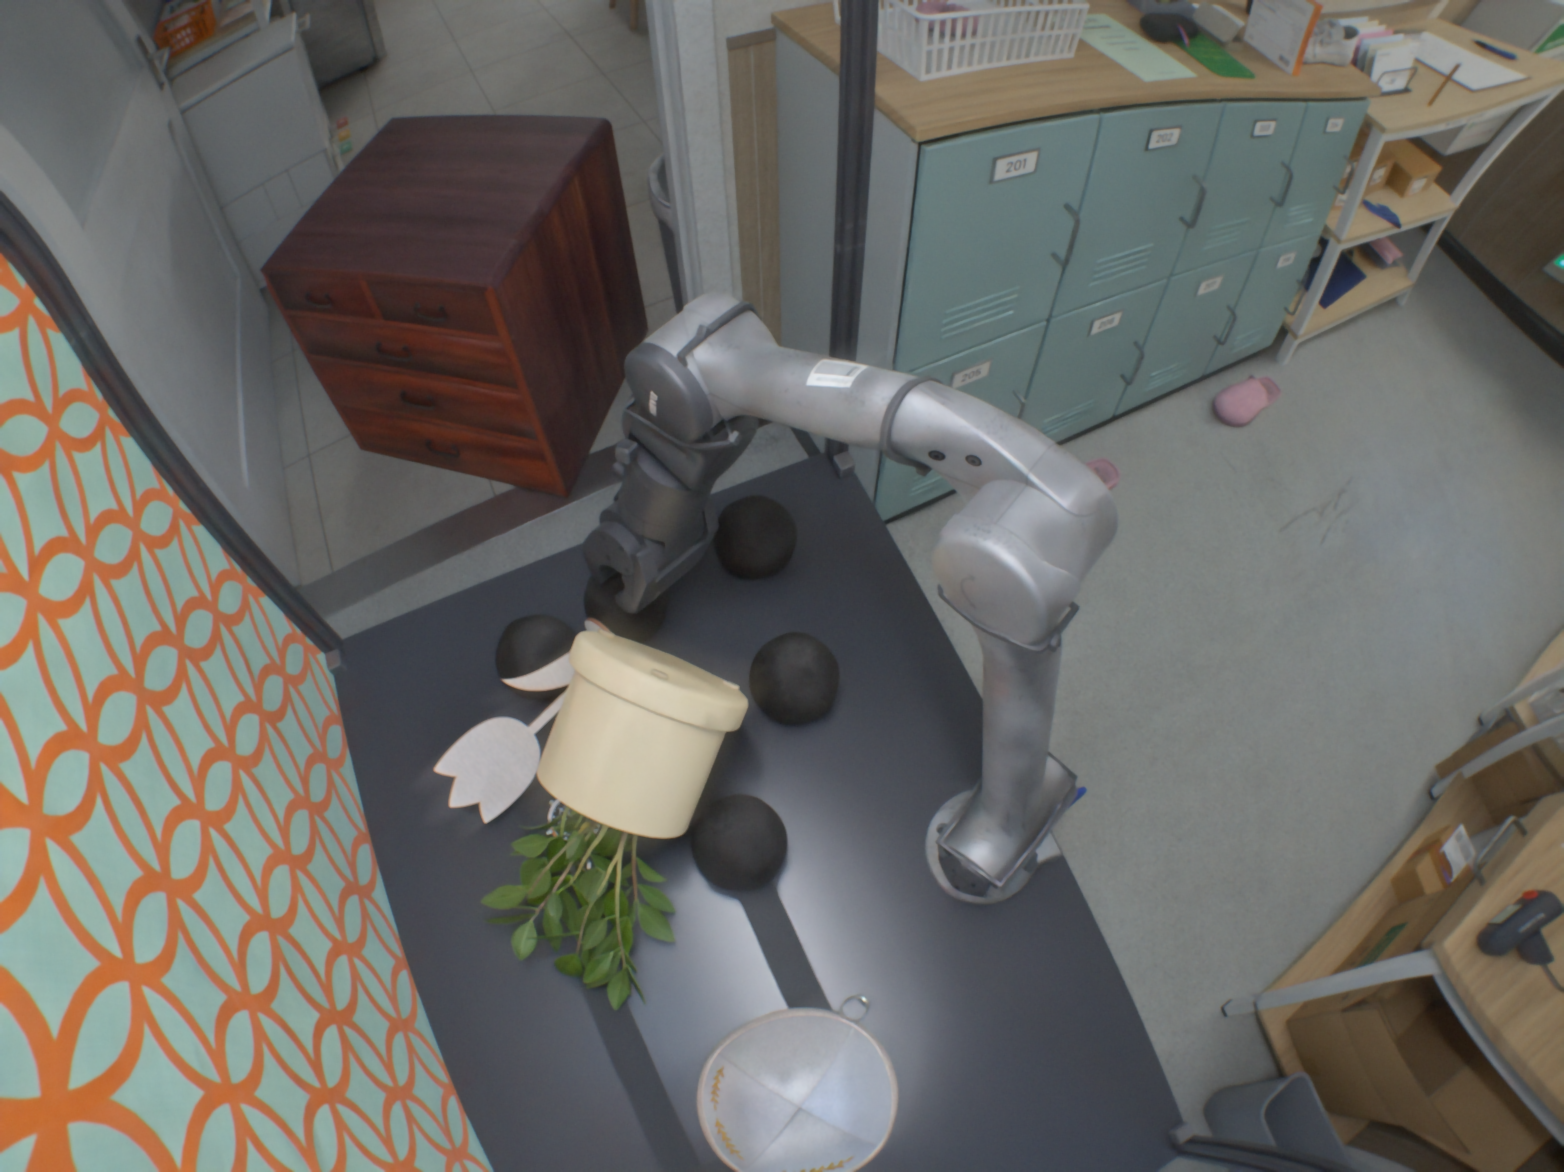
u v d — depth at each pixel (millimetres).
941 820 774
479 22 3049
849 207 663
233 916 457
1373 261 2077
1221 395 1900
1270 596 1696
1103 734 1580
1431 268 2295
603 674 643
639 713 643
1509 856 712
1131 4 1172
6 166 742
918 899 754
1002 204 1101
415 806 807
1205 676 1621
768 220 1450
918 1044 691
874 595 897
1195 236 1365
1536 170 1924
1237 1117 1044
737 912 756
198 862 443
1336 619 1660
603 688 642
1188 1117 1202
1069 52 1033
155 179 1347
